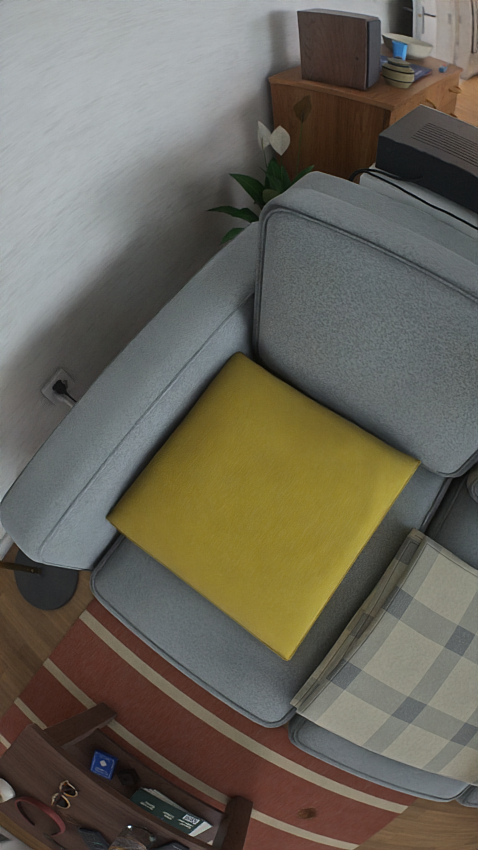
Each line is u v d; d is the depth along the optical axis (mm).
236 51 783
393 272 487
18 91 461
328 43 726
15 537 611
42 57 434
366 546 700
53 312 916
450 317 467
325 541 610
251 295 764
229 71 829
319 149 1108
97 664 1020
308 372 719
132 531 680
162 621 690
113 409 676
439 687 553
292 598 590
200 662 657
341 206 521
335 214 506
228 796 805
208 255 1331
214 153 1032
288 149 1181
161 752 888
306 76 875
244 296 758
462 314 457
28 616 1095
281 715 606
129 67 610
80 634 1062
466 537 680
